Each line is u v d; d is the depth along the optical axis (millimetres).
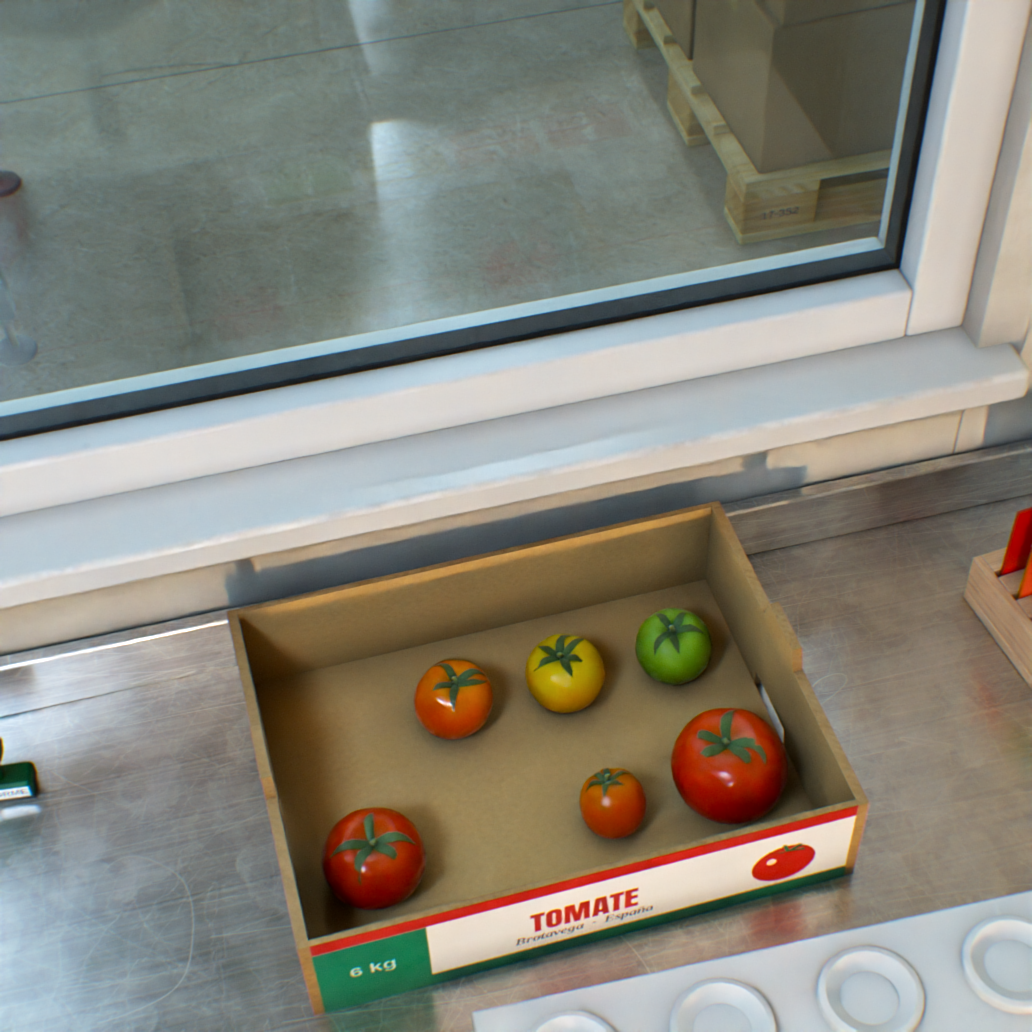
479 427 1301
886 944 1183
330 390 1262
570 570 1363
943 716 1323
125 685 1360
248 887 1239
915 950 1179
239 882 1242
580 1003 1160
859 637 1379
